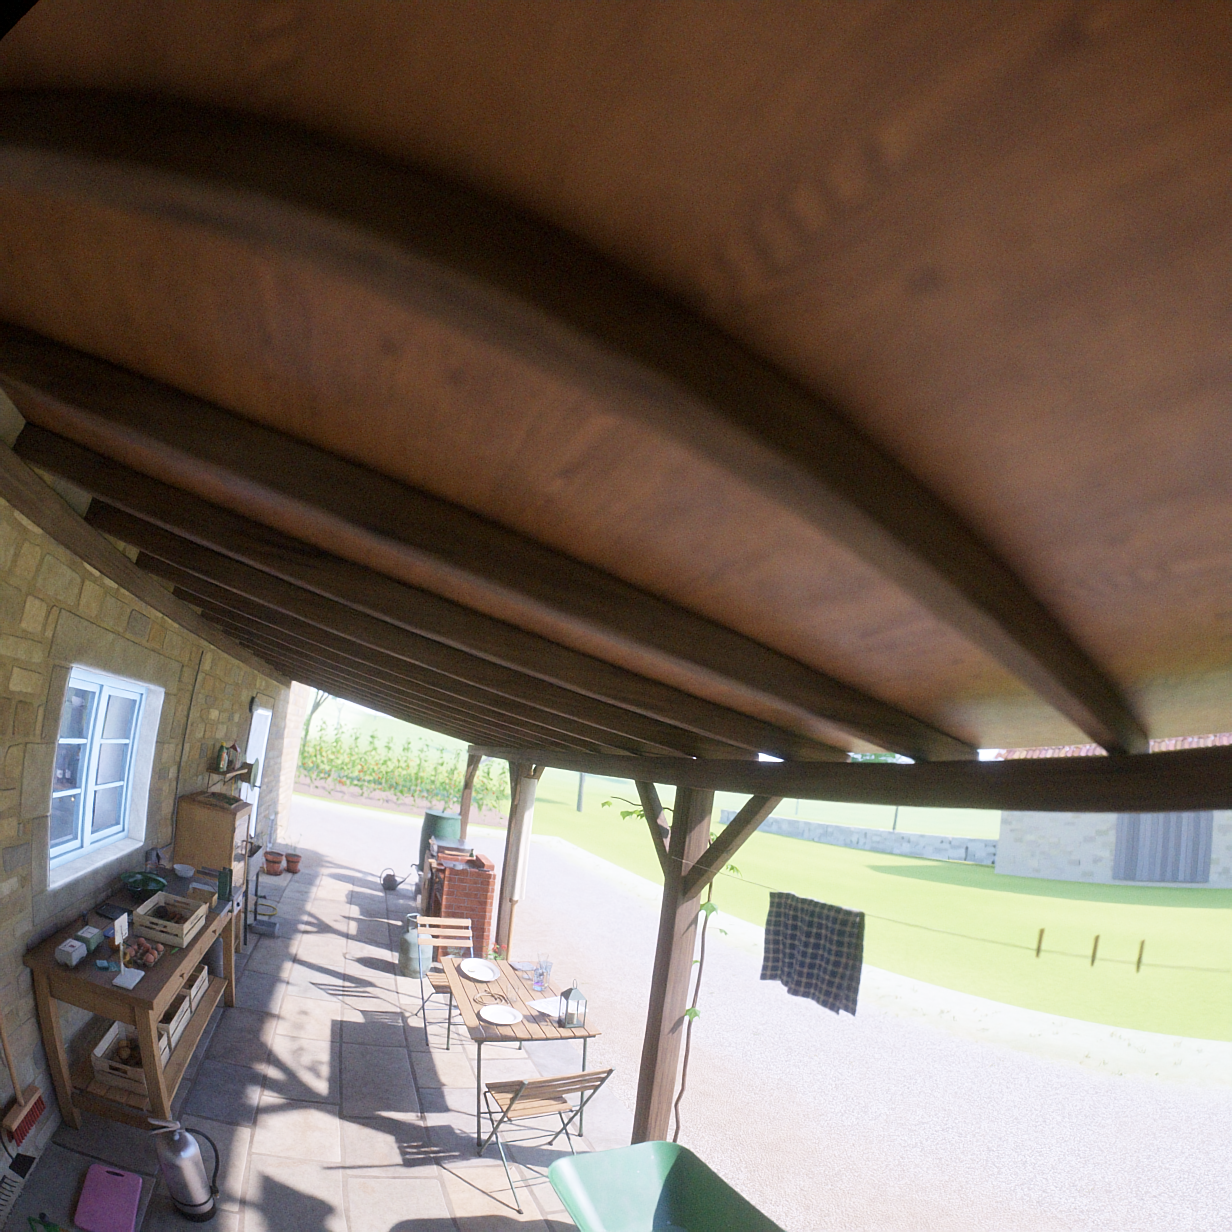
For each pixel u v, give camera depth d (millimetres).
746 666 1168
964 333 369
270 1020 2290
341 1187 1216
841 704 1318
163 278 359
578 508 812
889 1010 4345
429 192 292
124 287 353
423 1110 2018
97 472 838
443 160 285
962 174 238
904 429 502
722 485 679
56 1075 639
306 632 2132
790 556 813
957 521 605
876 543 534
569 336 353
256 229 242
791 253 345
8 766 821
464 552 871
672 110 242
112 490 870
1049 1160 1677
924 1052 3370
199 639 2732
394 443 712
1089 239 242
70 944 935
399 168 278
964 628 657
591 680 1617
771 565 854
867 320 389
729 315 421
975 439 482
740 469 474
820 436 481
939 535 573
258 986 2626
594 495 767
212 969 2301
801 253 343
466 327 353
